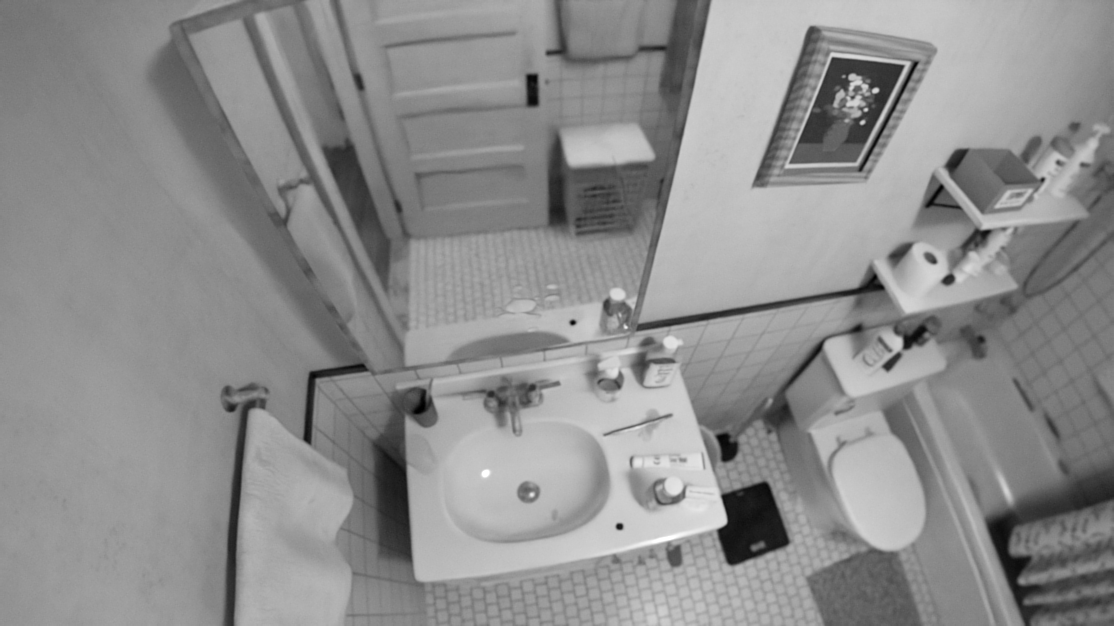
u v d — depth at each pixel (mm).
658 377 1184
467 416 1201
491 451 1240
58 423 346
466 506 1165
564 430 1221
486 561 996
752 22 544
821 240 988
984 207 736
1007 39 564
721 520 1042
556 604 1634
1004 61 603
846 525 1429
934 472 1574
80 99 395
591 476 1208
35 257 338
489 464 1246
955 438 1863
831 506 1516
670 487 932
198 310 651
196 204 614
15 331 306
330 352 1016
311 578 666
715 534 1775
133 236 506
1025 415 1604
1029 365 1634
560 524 1143
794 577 1651
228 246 699
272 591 562
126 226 492
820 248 1014
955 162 824
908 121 716
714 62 592
